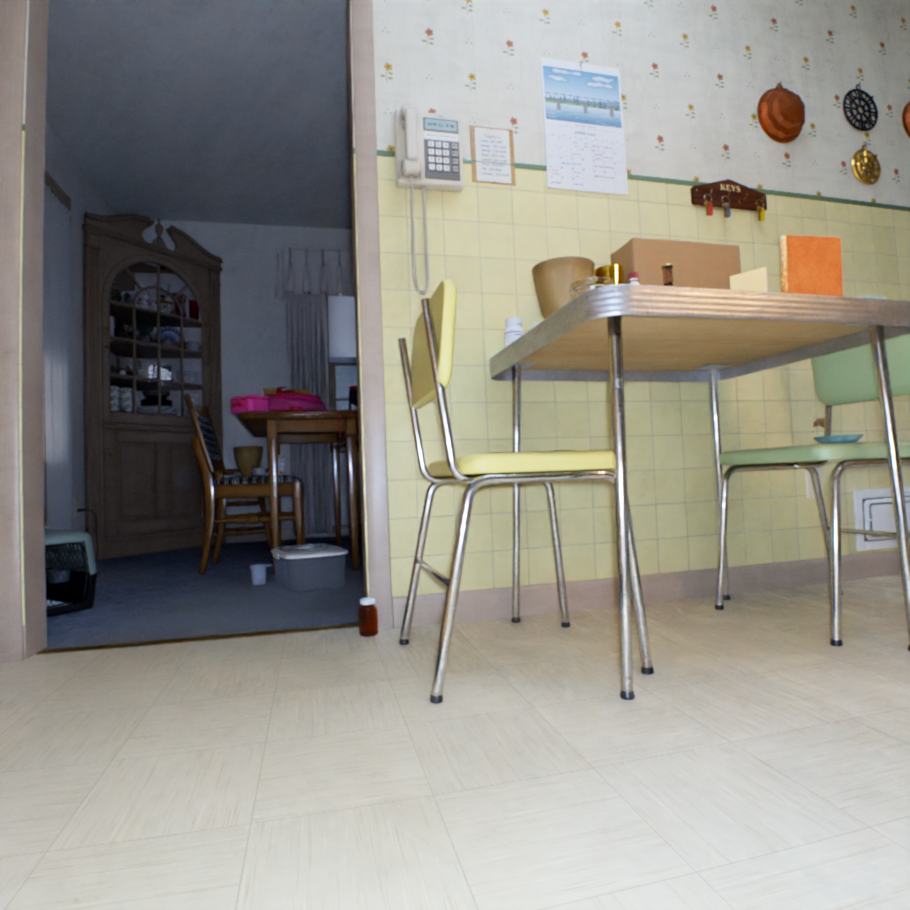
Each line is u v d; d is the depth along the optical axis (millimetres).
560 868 590
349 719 994
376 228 1640
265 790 767
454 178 1674
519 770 797
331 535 4383
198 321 4104
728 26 1980
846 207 2059
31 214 1491
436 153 1660
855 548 1995
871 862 567
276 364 4360
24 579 1411
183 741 924
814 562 1941
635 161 1864
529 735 905
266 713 1031
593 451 1170
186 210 4089
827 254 1380
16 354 1420
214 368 4189
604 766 797
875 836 608
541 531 1727
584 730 914
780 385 1952
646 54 1895
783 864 575
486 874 586
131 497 3624
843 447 1306
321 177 3733
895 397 2069
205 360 4137
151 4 2291
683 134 1912
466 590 1666
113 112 2961
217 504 3413
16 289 1426
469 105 1740
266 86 2834
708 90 1945
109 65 2620
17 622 1392
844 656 1197
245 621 1742
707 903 528
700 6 1957
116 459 3563
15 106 1440
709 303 1062
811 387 1982
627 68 1875
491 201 1740
